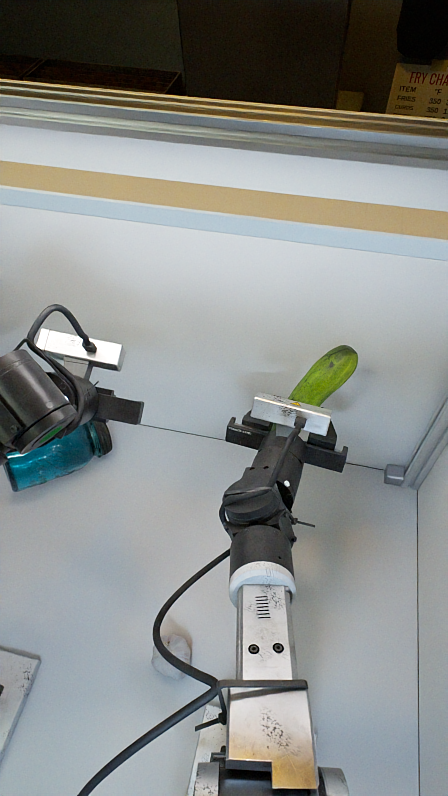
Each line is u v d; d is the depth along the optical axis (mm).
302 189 542
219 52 1089
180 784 658
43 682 729
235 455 954
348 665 739
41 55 1540
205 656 747
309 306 667
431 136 447
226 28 1046
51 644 759
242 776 309
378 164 504
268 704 334
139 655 749
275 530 469
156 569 825
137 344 807
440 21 1196
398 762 670
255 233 356
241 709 331
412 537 854
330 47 1028
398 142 456
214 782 302
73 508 892
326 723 696
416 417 795
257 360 773
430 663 690
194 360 807
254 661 363
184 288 691
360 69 1356
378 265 595
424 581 777
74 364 541
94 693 720
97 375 900
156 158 552
